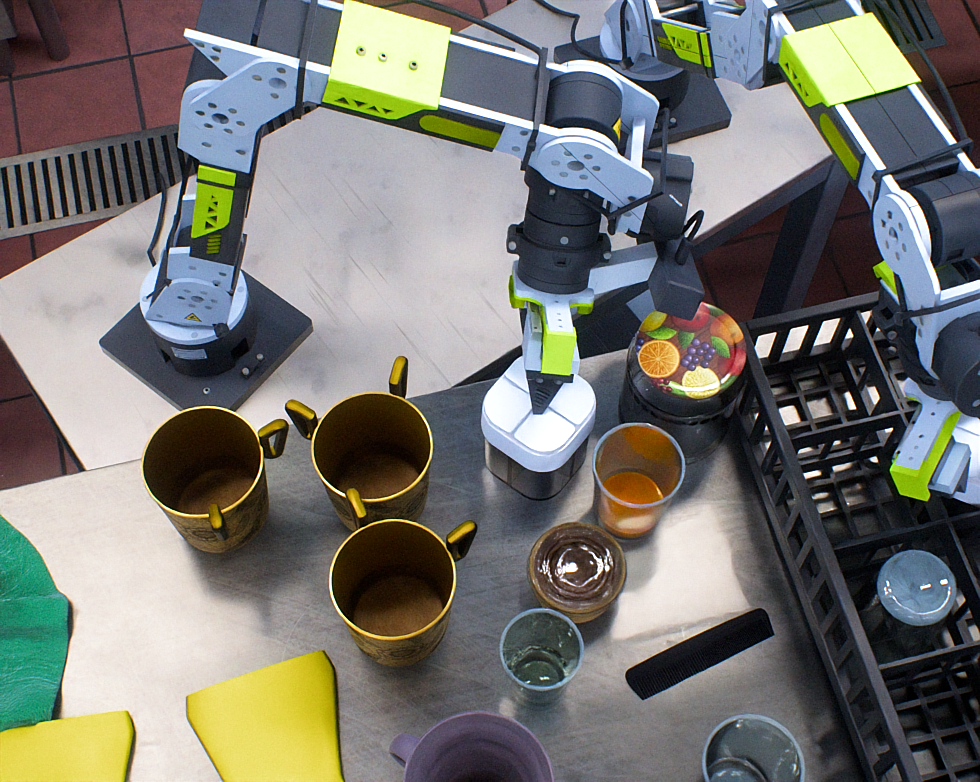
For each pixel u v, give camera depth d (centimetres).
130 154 245.3
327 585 119.5
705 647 116.8
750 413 126.0
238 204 111.4
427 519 122.1
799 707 114.9
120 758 112.1
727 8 129.1
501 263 142.2
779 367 126.7
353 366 137.1
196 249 117.9
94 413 134.8
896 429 117.9
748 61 112.5
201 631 117.7
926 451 104.5
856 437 125.6
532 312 110.4
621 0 138.2
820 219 160.7
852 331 122.5
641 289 145.8
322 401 135.4
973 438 113.3
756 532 121.6
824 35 104.7
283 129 149.5
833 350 126.6
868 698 115.2
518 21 156.1
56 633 116.9
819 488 123.4
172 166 244.2
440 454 124.9
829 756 113.1
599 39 153.0
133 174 243.5
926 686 115.7
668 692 115.4
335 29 98.8
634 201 104.3
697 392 112.5
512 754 107.6
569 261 109.3
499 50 101.6
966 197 94.8
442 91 99.0
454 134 100.2
